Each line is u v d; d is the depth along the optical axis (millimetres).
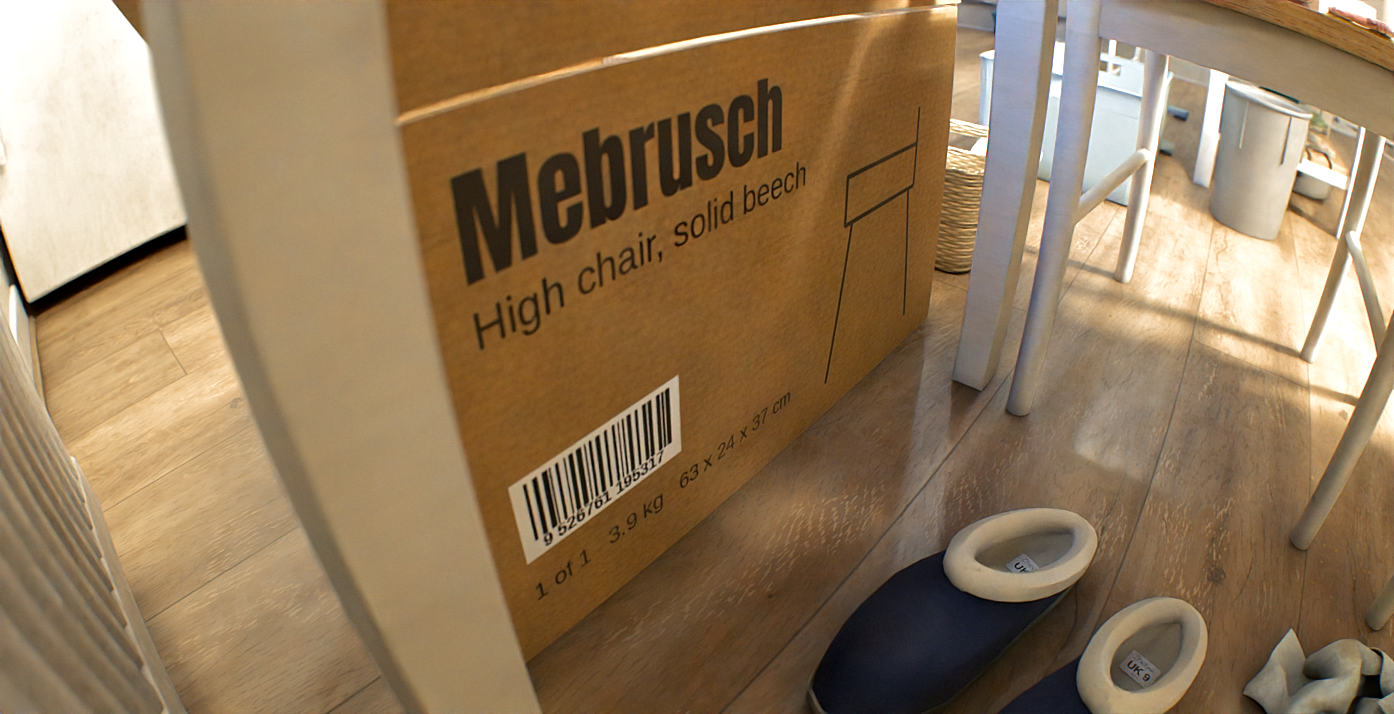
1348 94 342
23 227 902
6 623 119
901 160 663
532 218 362
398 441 198
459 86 297
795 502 616
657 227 436
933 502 605
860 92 564
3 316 315
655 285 454
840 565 554
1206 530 536
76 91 903
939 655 413
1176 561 513
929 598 441
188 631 485
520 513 430
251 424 724
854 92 556
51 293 1056
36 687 119
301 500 198
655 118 402
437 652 240
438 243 325
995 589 431
